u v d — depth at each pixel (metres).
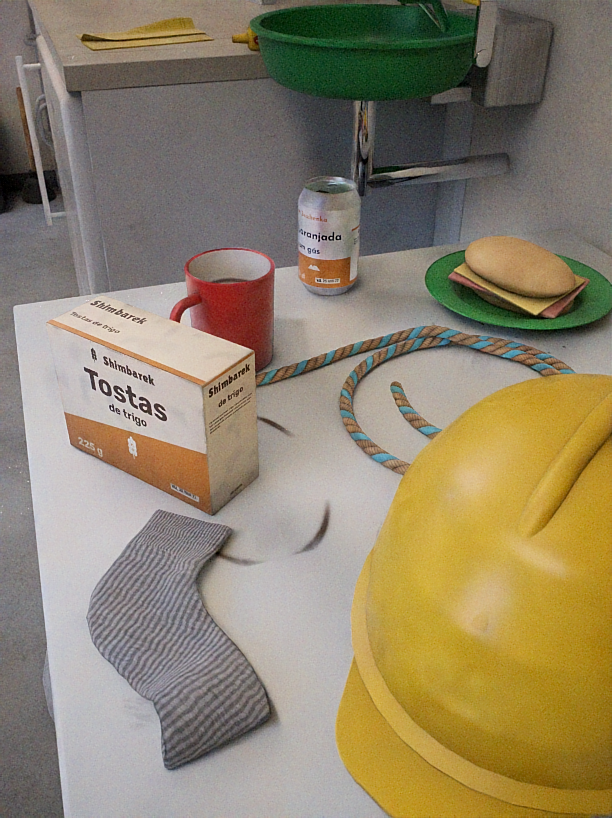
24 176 3.279
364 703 0.417
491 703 0.363
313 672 0.464
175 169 1.218
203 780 0.409
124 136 1.167
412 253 0.966
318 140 1.269
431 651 0.379
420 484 0.420
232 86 1.180
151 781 0.408
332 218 0.811
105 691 0.452
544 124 1.079
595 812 0.369
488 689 0.362
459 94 1.068
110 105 1.137
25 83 1.560
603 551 0.350
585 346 0.781
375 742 0.399
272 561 0.537
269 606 0.505
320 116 1.249
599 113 0.974
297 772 0.413
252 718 0.423
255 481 0.607
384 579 0.418
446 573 0.376
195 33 1.273
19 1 2.951
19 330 0.801
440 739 0.391
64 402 0.616
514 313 0.827
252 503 0.586
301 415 0.680
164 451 0.568
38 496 0.591
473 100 1.071
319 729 0.433
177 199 1.244
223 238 1.305
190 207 1.258
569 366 0.749
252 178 1.267
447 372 0.739
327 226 0.816
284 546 0.549
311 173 1.296
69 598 0.509
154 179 1.215
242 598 0.510
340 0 1.602
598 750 0.358
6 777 1.184
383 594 0.417
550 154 1.079
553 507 0.361
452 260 0.906
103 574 0.527
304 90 0.960
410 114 1.298
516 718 0.360
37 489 0.598
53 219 3.038
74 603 0.506
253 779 0.409
